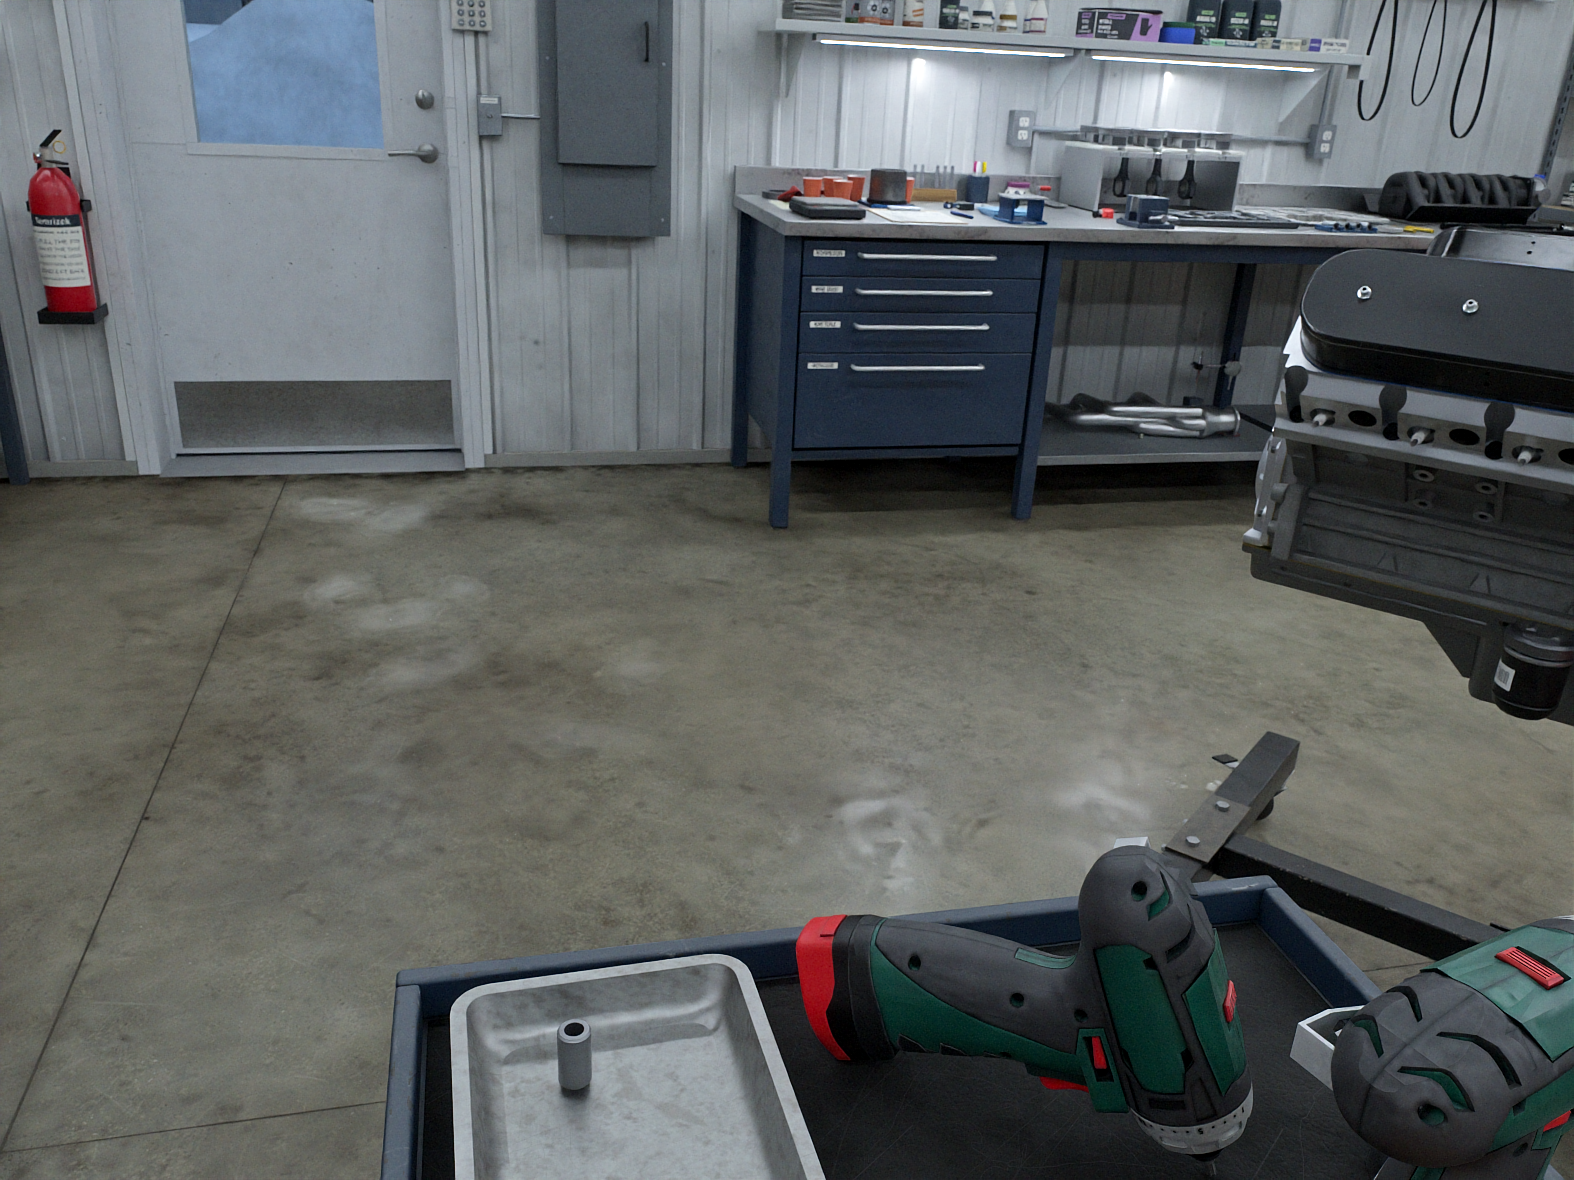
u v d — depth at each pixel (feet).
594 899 6.939
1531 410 4.532
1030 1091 1.927
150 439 13.184
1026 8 13.602
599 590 10.996
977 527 13.038
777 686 9.448
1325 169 15.074
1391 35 14.426
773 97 13.301
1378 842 7.859
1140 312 15.296
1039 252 12.148
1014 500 13.241
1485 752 9.026
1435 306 4.620
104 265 12.438
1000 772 8.431
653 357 14.121
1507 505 5.053
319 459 14.041
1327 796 8.348
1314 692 9.802
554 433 14.194
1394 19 14.338
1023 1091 1.926
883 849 7.524
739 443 14.394
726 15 12.944
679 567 11.592
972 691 9.529
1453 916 6.196
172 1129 5.332
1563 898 7.397
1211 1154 1.749
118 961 6.286
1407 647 10.701
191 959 6.326
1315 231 12.803
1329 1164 1.823
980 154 14.103
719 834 7.587
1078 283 14.900
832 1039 1.913
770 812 7.839
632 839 7.493
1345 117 14.944
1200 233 12.333
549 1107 1.805
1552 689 5.021
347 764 8.121
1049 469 15.134
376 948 6.472
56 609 10.090
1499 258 5.794
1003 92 13.899
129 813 7.489
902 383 12.337
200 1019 5.942
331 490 13.129
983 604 11.126
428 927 6.648
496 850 7.322
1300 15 14.341
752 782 8.158
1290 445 5.406
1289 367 4.988
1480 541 5.236
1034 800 8.122
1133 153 13.377
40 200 11.682
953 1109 1.886
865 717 9.060
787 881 7.180
